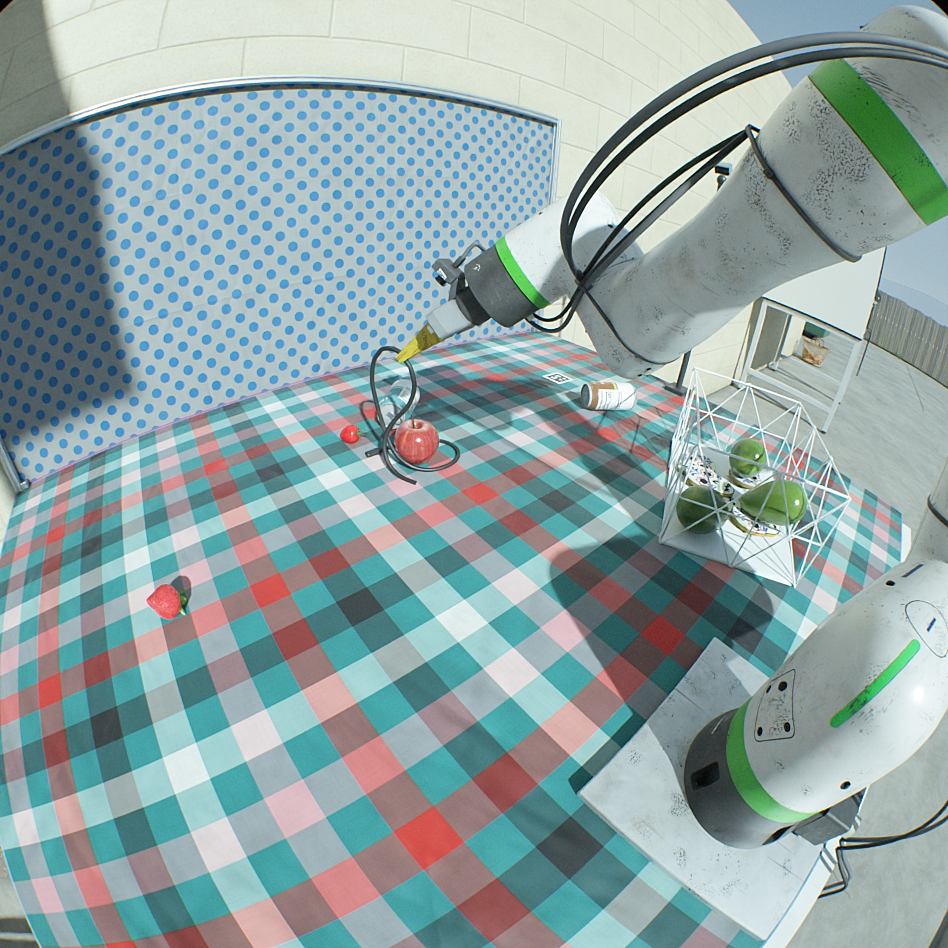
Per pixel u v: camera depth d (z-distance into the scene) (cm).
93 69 27.9
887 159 9.8
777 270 23.3
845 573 54.9
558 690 41.6
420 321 115.6
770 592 52.4
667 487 69.0
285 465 72.0
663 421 93.6
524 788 33.1
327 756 34.4
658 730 36.2
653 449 82.7
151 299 67.5
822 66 9.5
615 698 40.7
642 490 71.0
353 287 97.5
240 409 89.4
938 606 16.4
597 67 97.9
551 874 26.4
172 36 34.9
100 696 33.7
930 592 17.7
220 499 63.5
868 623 17.9
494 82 86.2
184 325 75.4
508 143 98.3
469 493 68.0
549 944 21.0
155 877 20.3
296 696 39.1
